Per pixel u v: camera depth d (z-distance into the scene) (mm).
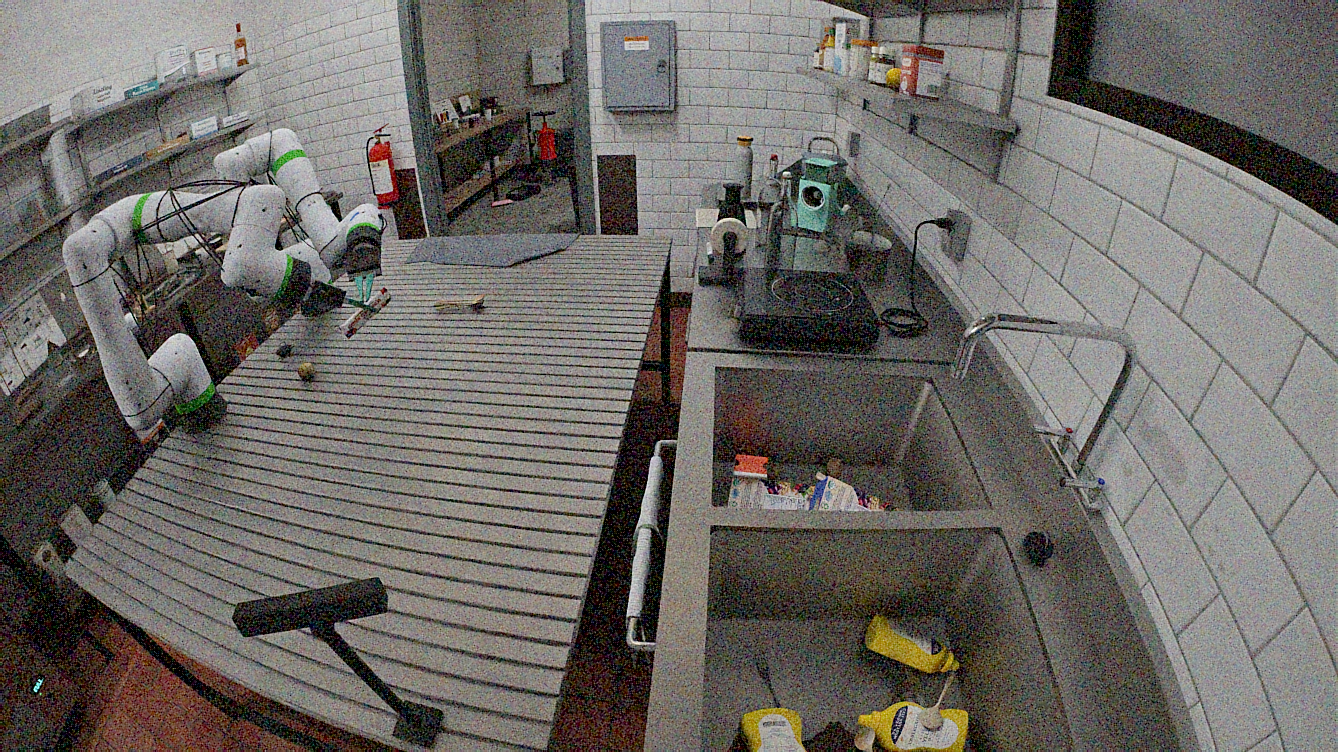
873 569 857
